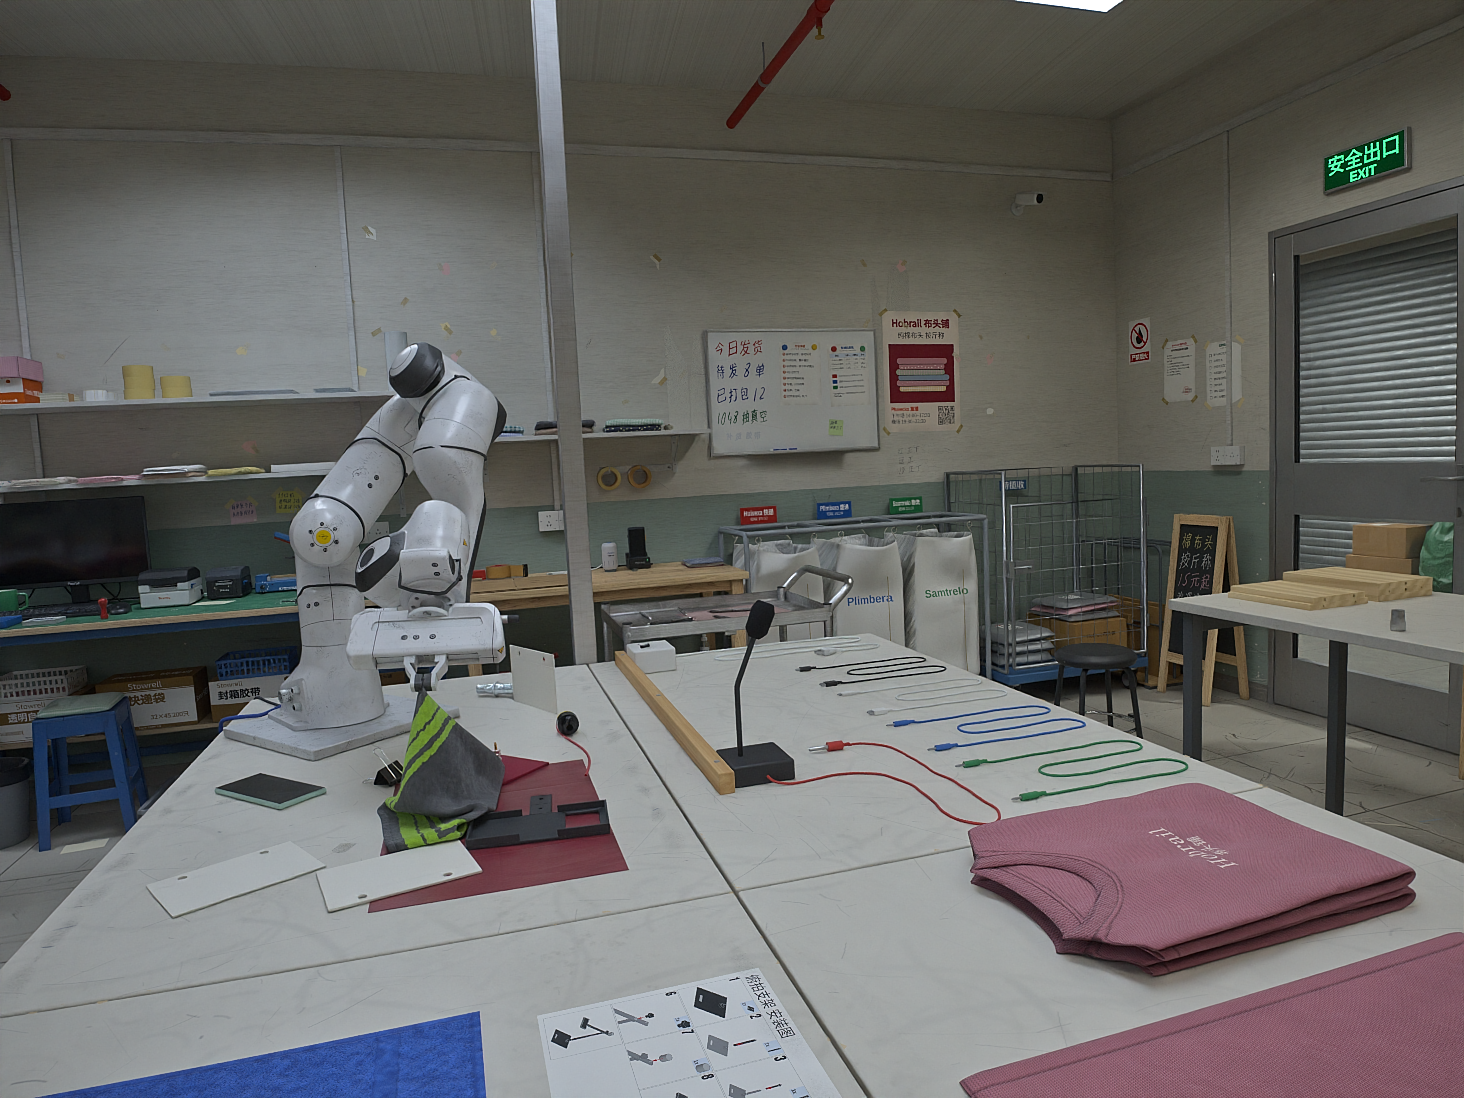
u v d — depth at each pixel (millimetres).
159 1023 743
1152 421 4681
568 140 3994
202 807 1257
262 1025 737
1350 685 3696
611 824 1137
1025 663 4382
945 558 4220
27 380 3341
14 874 2869
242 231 3652
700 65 3897
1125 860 889
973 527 4727
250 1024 739
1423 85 3199
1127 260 4758
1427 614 2141
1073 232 4763
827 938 839
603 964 813
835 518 4500
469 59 3712
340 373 3803
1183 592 4275
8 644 2964
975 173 4568
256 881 1005
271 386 3731
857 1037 691
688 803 1196
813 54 3842
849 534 4528
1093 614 4448
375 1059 682
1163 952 732
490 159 3906
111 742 3137
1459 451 3199
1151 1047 650
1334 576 2485
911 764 1303
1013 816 1097
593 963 816
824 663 1973
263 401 3573
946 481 4602
